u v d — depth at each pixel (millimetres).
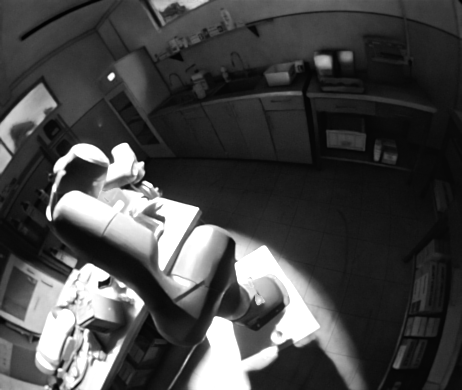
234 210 1974
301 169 1970
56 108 1820
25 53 744
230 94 1660
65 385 430
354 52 1126
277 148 1883
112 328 611
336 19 943
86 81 2034
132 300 690
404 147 1350
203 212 2117
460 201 378
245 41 1547
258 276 638
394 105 901
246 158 2232
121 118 2636
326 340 959
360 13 761
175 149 2739
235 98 1588
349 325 954
